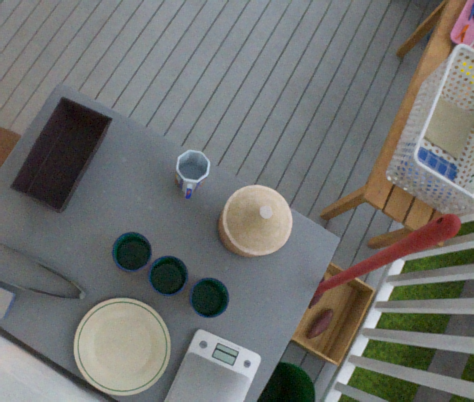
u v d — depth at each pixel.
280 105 1.790
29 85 1.811
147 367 0.923
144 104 1.793
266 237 0.844
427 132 1.272
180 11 1.860
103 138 0.997
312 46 1.833
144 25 1.850
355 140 1.767
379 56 1.827
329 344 1.637
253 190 0.877
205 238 0.971
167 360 0.915
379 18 1.857
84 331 0.928
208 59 1.823
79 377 1.018
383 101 1.803
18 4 1.877
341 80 1.808
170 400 0.901
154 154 1.000
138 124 1.011
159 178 0.991
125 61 1.823
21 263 0.966
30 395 0.705
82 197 0.986
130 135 1.007
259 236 0.843
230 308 0.949
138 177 0.992
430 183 1.125
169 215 0.979
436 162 1.258
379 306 1.496
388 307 1.428
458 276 1.144
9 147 1.755
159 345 0.925
